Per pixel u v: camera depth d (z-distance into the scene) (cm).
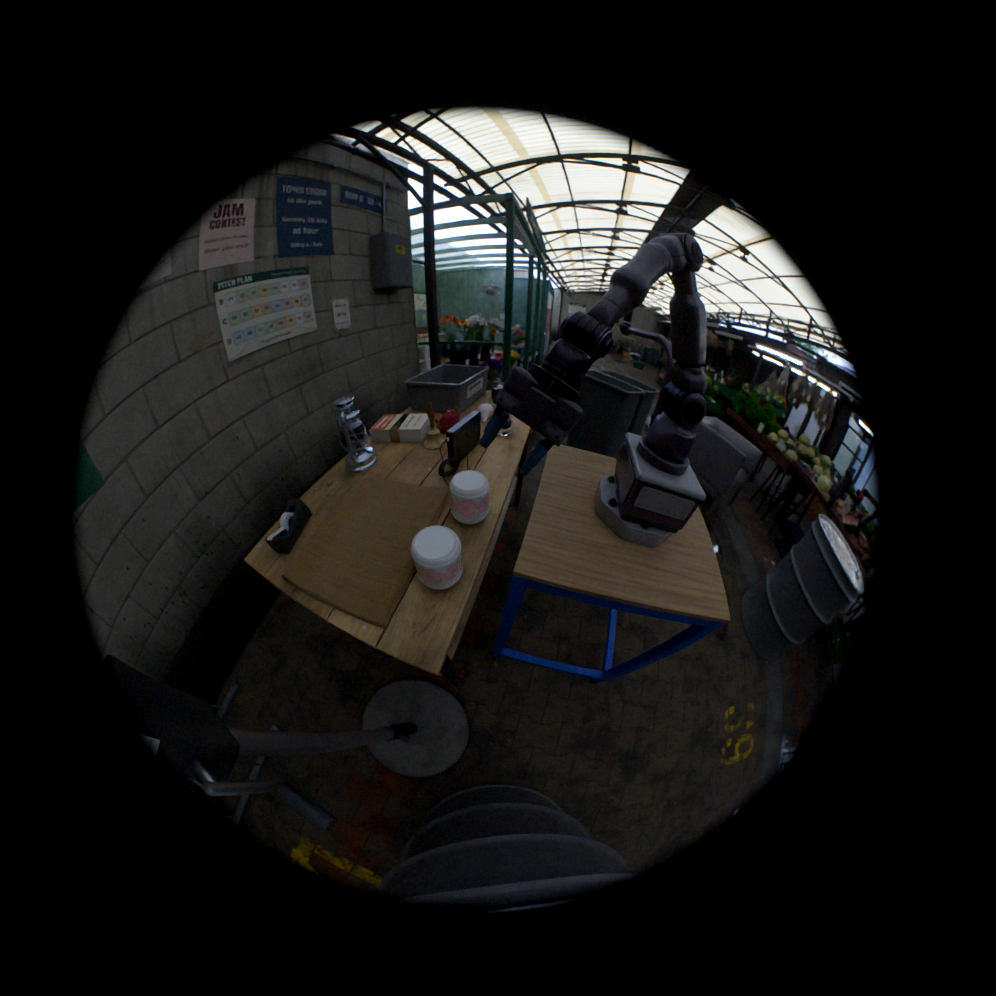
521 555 49.5
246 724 60.8
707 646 91.6
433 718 78.9
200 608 67.5
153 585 42.2
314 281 82.6
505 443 87.3
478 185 106.3
